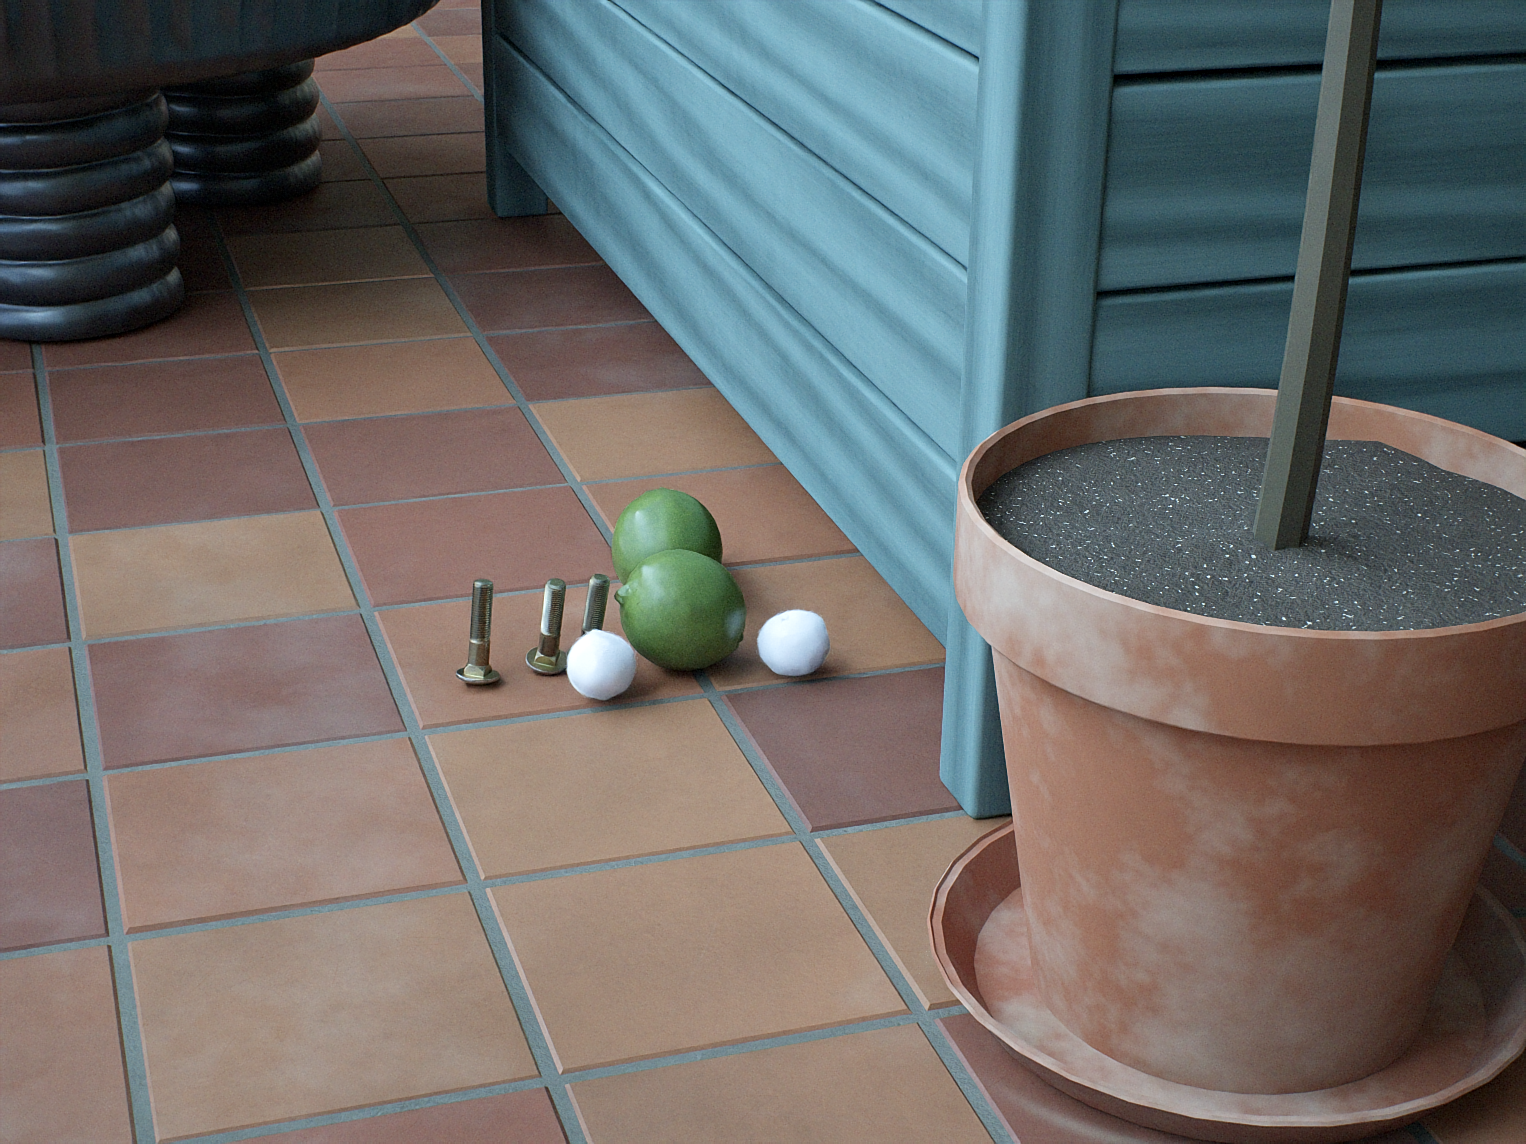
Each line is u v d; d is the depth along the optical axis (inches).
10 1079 37.16
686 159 58.76
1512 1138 36.56
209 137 80.78
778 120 51.48
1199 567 35.94
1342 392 43.69
